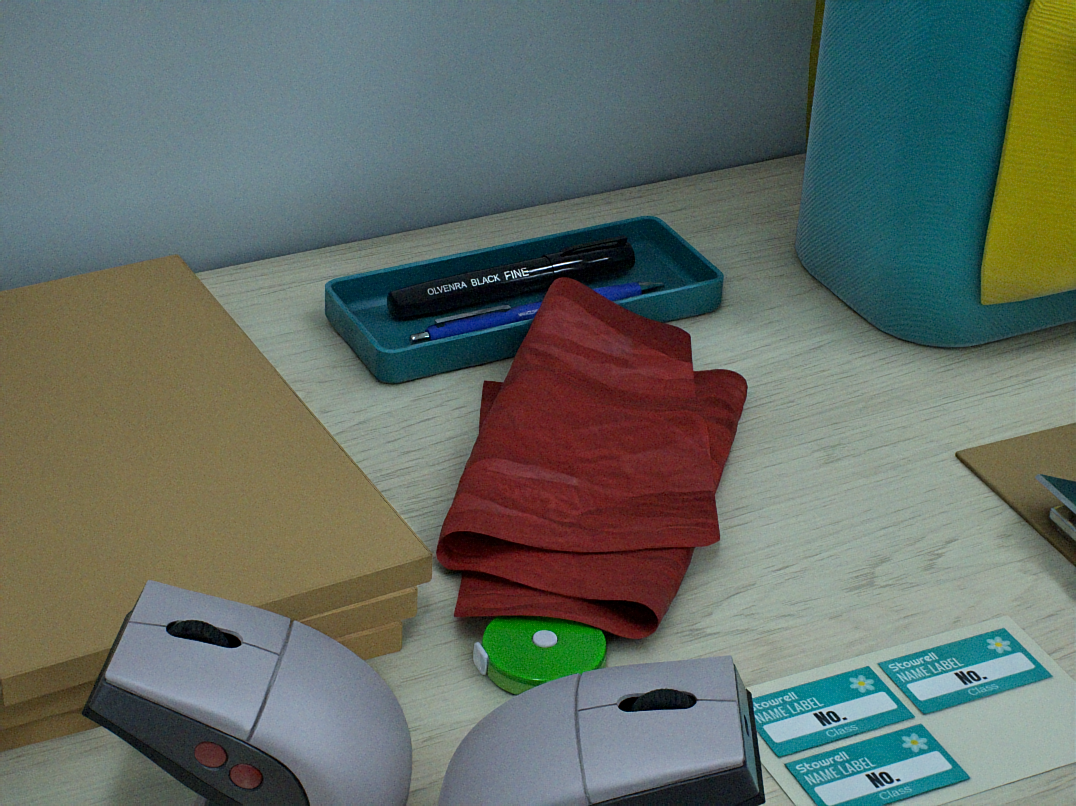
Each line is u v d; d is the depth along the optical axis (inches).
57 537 35.24
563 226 47.92
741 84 49.90
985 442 41.67
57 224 43.74
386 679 35.13
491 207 48.41
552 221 48.09
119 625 33.49
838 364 43.74
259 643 30.54
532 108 47.60
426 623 36.36
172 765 30.20
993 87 41.29
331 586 34.61
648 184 49.78
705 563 38.09
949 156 42.11
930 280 43.52
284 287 45.17
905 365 43.84
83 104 42.71
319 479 36.93
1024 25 40.48
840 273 45.44
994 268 43.00
